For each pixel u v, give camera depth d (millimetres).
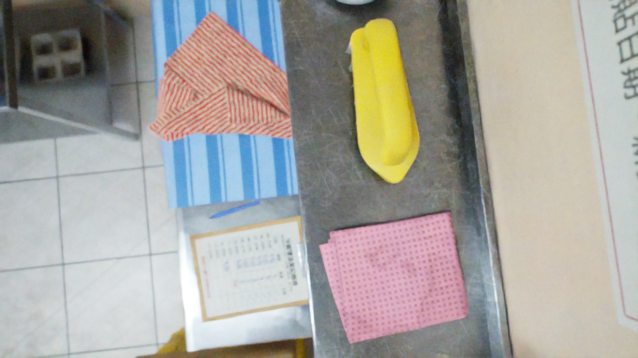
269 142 968
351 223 401
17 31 1566
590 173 236
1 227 1742
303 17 414
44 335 1715
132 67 1789
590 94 227
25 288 1726
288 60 411
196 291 945
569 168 255
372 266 386
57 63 1512
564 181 262
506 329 366
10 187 1753
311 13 414
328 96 409
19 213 1746
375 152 369
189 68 973
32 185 1754
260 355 1122
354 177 404
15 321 1718
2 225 1742
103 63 1561
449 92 410
